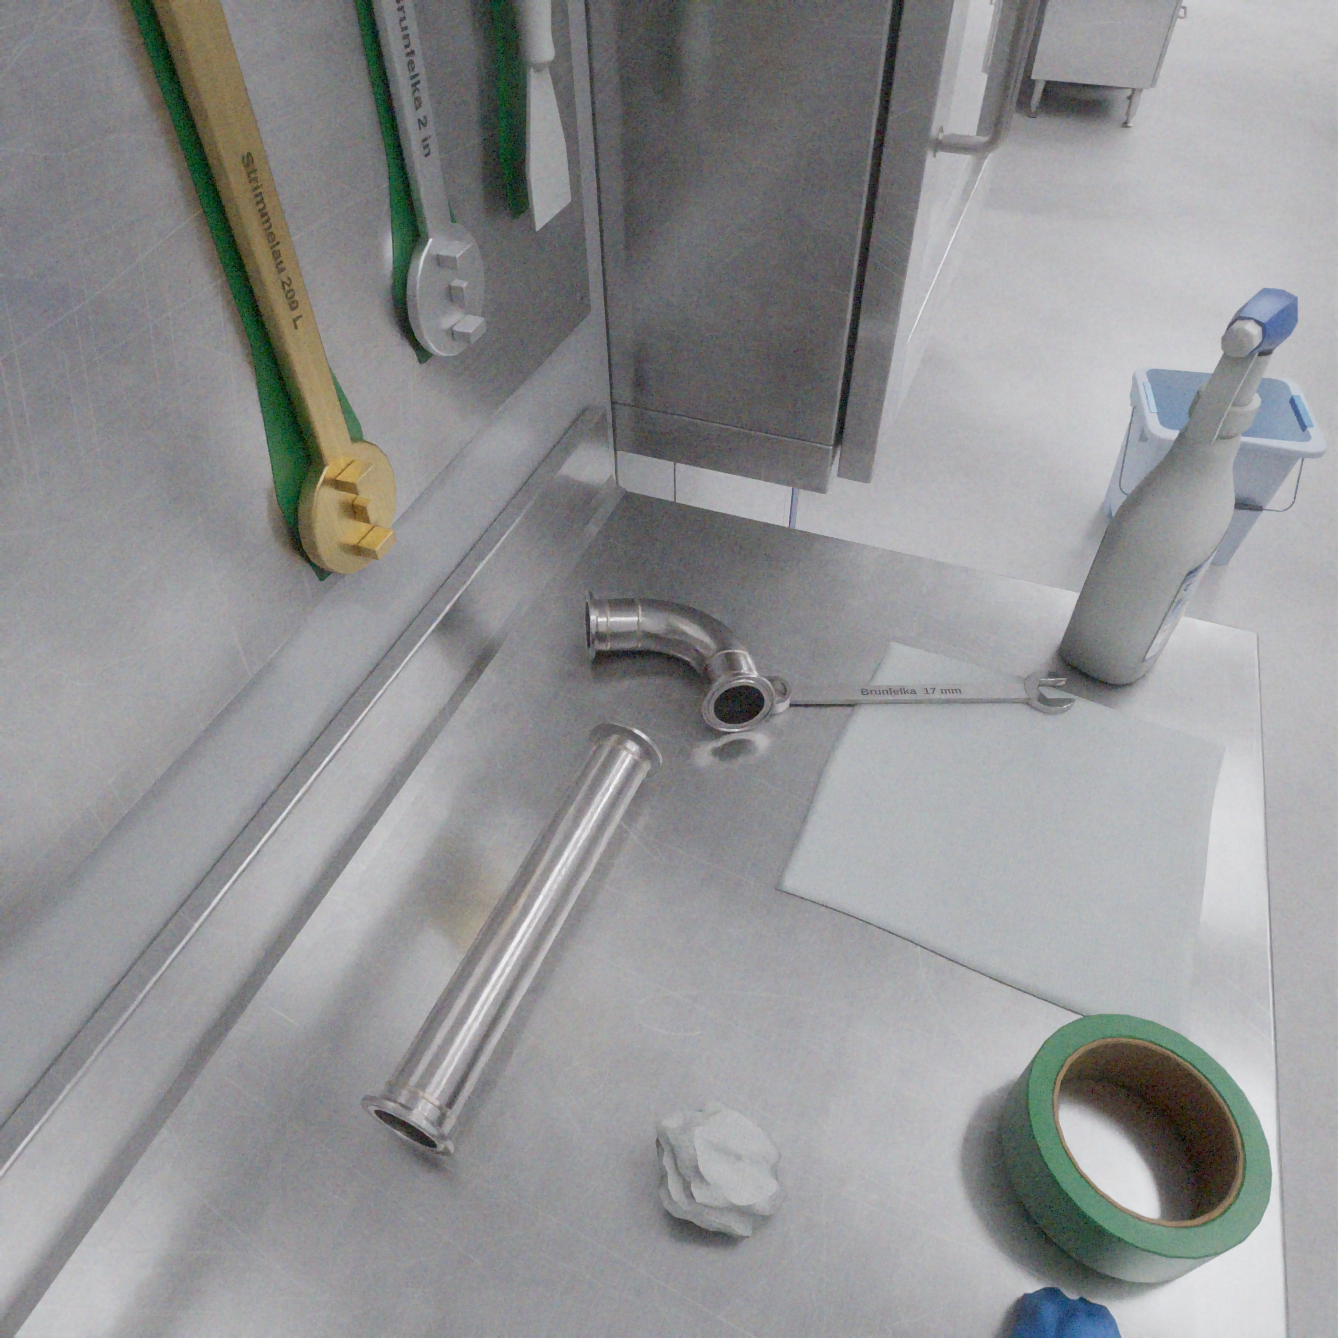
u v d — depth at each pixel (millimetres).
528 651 703
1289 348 2739
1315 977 1455
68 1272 434
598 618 667
